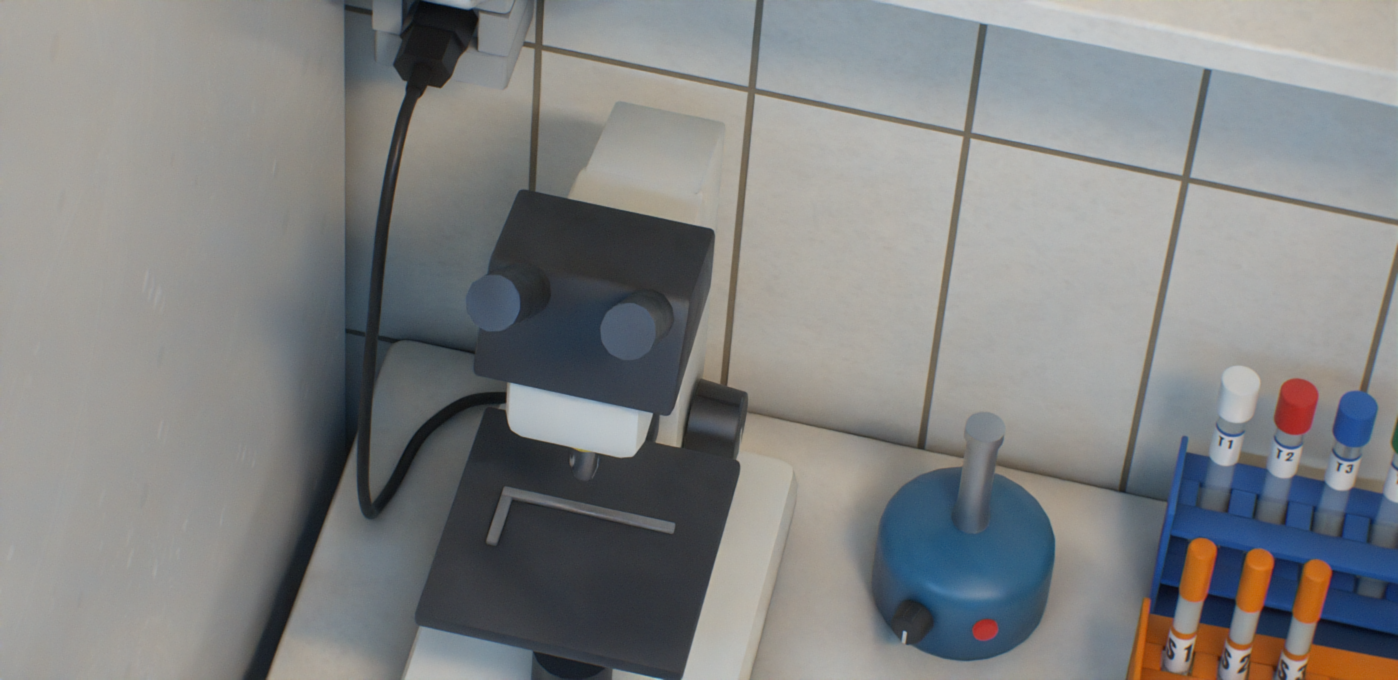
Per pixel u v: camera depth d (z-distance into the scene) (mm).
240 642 2209
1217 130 2124
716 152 2068
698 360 2180
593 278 1910
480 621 2023
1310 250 2169
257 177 2026
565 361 1920
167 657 2036
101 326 1777
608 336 1833
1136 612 2263
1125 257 2203
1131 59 2104
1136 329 2238
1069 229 2197
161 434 1929
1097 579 2277
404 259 2331
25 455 1693
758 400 2347
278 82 2031
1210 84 2104
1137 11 1774
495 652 2151
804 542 2282
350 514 2276
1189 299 2214
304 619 2222
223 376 2038
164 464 1947
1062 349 2262
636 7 2156
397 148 2055
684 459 2104
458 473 2301
